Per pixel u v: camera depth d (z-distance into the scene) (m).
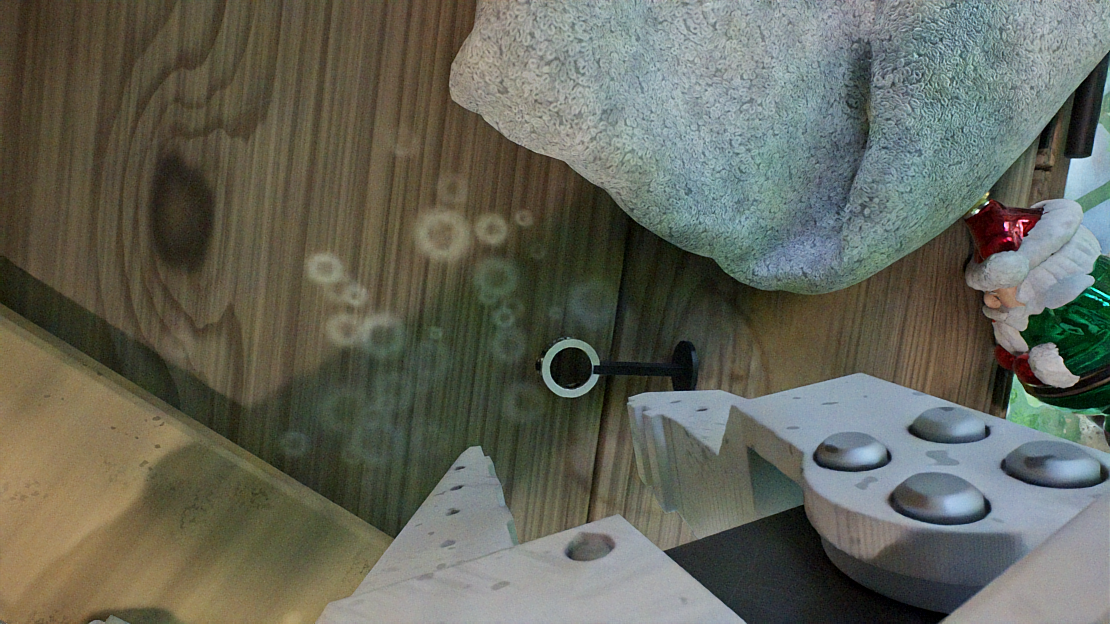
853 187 0.185
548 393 0.200
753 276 0.204
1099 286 0.201
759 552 0.056
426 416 0.189
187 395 0.169
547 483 0.203
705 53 0.169
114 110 0.157
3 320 0.145
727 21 0.167
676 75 0.169
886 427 0.059
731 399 0.111
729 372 0.218
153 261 0.163
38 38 0.151
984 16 0.166
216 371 0.170
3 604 0.151
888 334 0.237
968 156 0.179
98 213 0.158
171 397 0.168
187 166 0.163
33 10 0.150
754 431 0.068
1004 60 0.169
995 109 0.174
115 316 0.162
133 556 0.158
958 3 0.164
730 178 0.180
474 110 0.178
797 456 0.058
